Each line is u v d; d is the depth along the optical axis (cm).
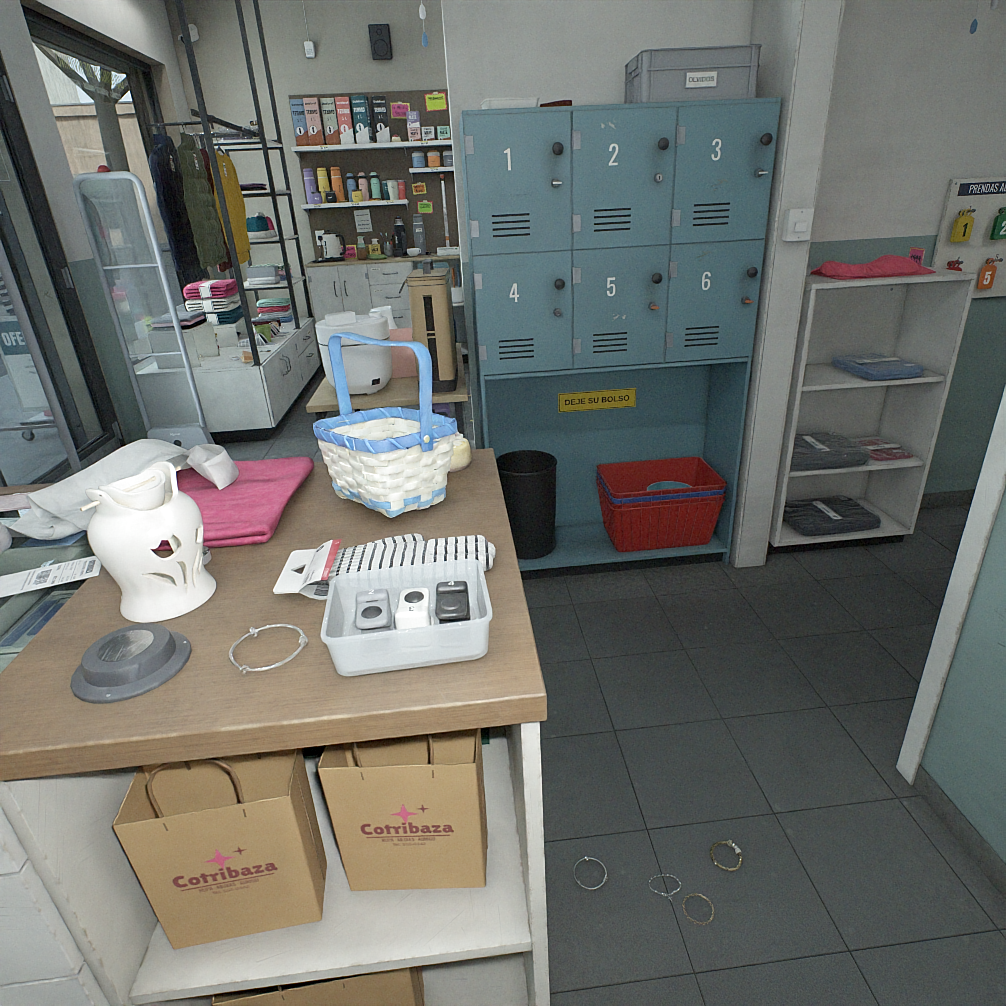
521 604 68.4
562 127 177.7
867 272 214.1
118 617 69.7
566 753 166.4
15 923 61.4
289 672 60.1
